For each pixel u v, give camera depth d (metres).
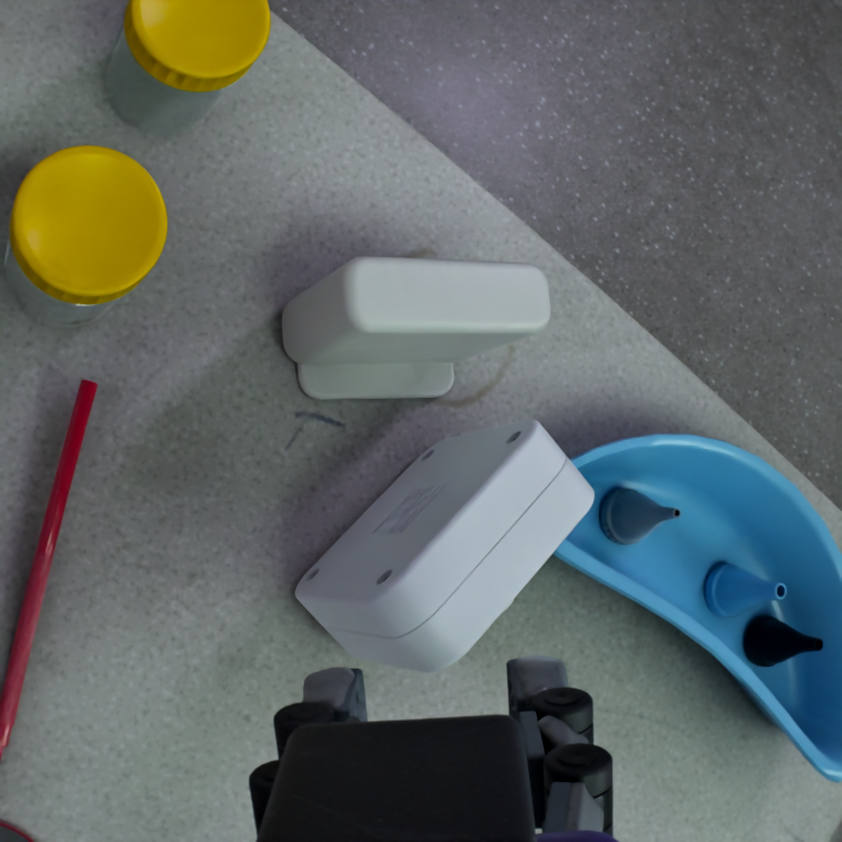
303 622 0.370
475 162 1.370
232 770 0.352
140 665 0.345
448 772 0.127
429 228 0.410
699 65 1.562
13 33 0.351
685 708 0.432
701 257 1.509
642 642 0.427
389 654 0.325
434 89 1.359
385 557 0.323
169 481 0.357
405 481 0.378
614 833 0.411
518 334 0.347
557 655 0.410
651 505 0.405
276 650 0.364
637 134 1.490
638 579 0.425
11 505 0.334
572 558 0.375
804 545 0.435
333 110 0.399
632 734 0.420
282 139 0.389
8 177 0.346
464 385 0.407
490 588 0.311
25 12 0.354
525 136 1.408
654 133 1.504
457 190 0.417
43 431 0.341
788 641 0.428
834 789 0.463
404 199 0.407
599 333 0.436
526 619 0.406
